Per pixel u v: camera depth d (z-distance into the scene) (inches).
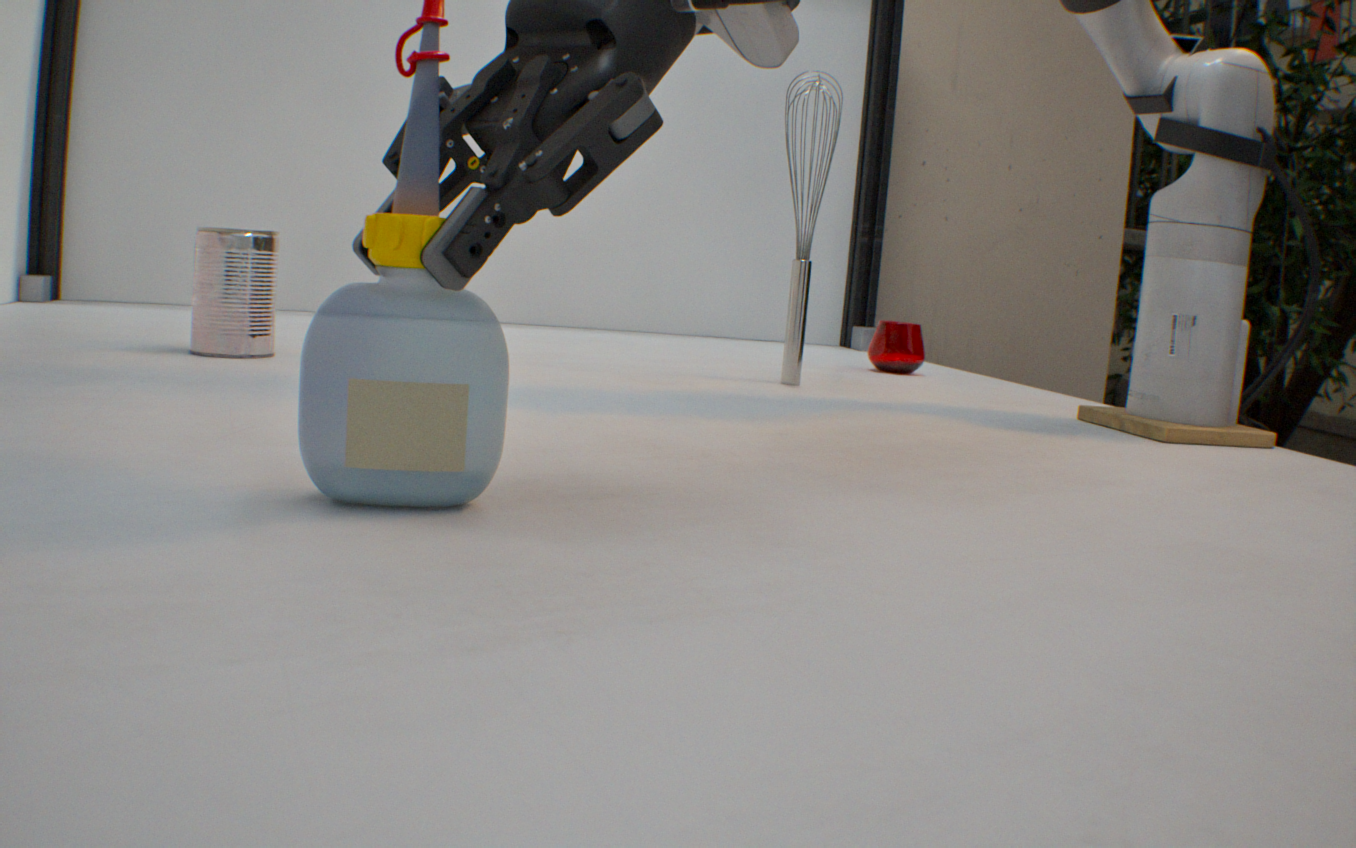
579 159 64.70
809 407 36.07
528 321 65.55
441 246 16.53
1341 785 9.50
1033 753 10.05
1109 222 78.74
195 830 7.32
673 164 66.16
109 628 10.93
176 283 59.98
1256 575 17.73
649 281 67.00
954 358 77.96
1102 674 12.38
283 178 60.58
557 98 17.49
